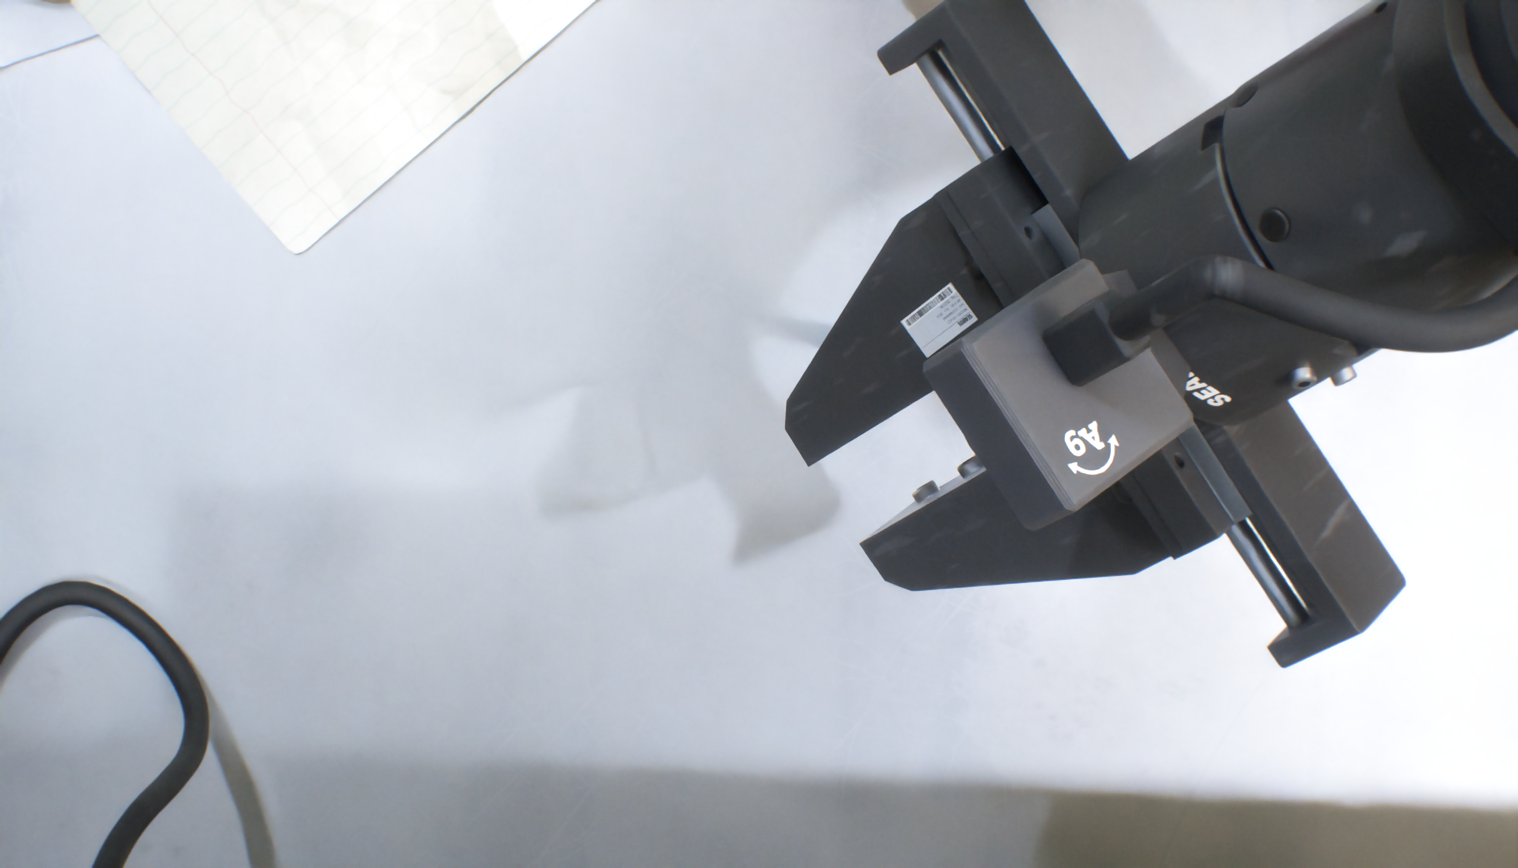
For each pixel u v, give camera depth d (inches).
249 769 29.39
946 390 18.59
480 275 29.70
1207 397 20.25
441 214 29.73
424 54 29.79
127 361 29.63
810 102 29.81
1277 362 19.85
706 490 29.57
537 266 29.70
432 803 29.38
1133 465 18.61
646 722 29.43
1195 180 19.67
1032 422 18.28
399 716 29.43
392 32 29.80
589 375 29.64
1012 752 29.43
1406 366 29.67
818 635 29.49
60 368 29.62
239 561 29.51
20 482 29.55
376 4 29.81
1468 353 29.68
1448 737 29.45
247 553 29.52
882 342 22.24
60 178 29.74
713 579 29.52
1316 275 19.13
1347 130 18.66
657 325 29.67
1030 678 29.47
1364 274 18.99
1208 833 29.39
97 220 29.72
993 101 20.78
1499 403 29.66
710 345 29.66
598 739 29.42
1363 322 16.85
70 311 29.66
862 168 29.77
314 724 29.42
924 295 21.84
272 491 29.56
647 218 29.74
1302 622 21.23
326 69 29.77
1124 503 21.25
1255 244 19.37
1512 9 17.55
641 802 29.39
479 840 29.36
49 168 29.74
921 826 29.38
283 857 29.34
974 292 21.55
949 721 29.44
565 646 29.48
